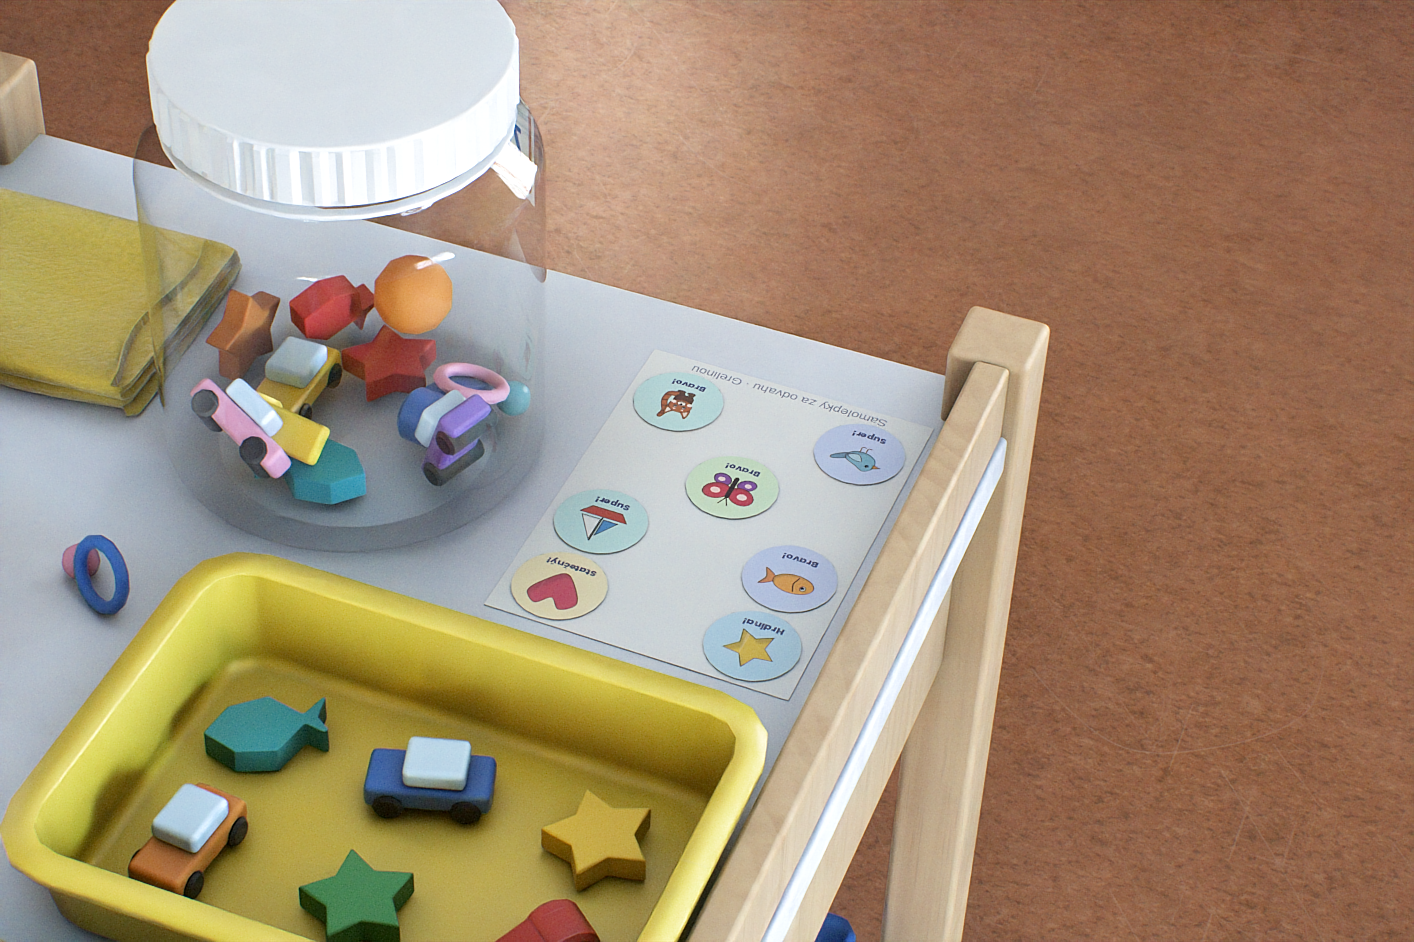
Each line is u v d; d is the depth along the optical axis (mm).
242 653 857
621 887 800
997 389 923
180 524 908
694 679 864
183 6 854
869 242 2348
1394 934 1826
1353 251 2360
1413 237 2376
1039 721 1955
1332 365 2249
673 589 892
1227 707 1970
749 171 2416
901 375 974
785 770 798
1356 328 2284
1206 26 2604
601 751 830
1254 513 2118
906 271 2321
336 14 853
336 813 817
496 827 815
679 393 961
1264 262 2345
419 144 811
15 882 798
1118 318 2284
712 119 2471
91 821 799
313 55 837
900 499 927
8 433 937
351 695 850
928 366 2232
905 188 2405
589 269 2310
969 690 1031
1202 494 2132
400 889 785
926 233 2359
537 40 2553
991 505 972
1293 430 2189
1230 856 1870
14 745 836
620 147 2436
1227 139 2473
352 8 856
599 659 821
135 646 819
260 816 815
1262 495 2133
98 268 987
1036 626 2023
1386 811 1904
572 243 2334
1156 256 2346
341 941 776
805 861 813
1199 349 2258
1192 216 2388
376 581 891
